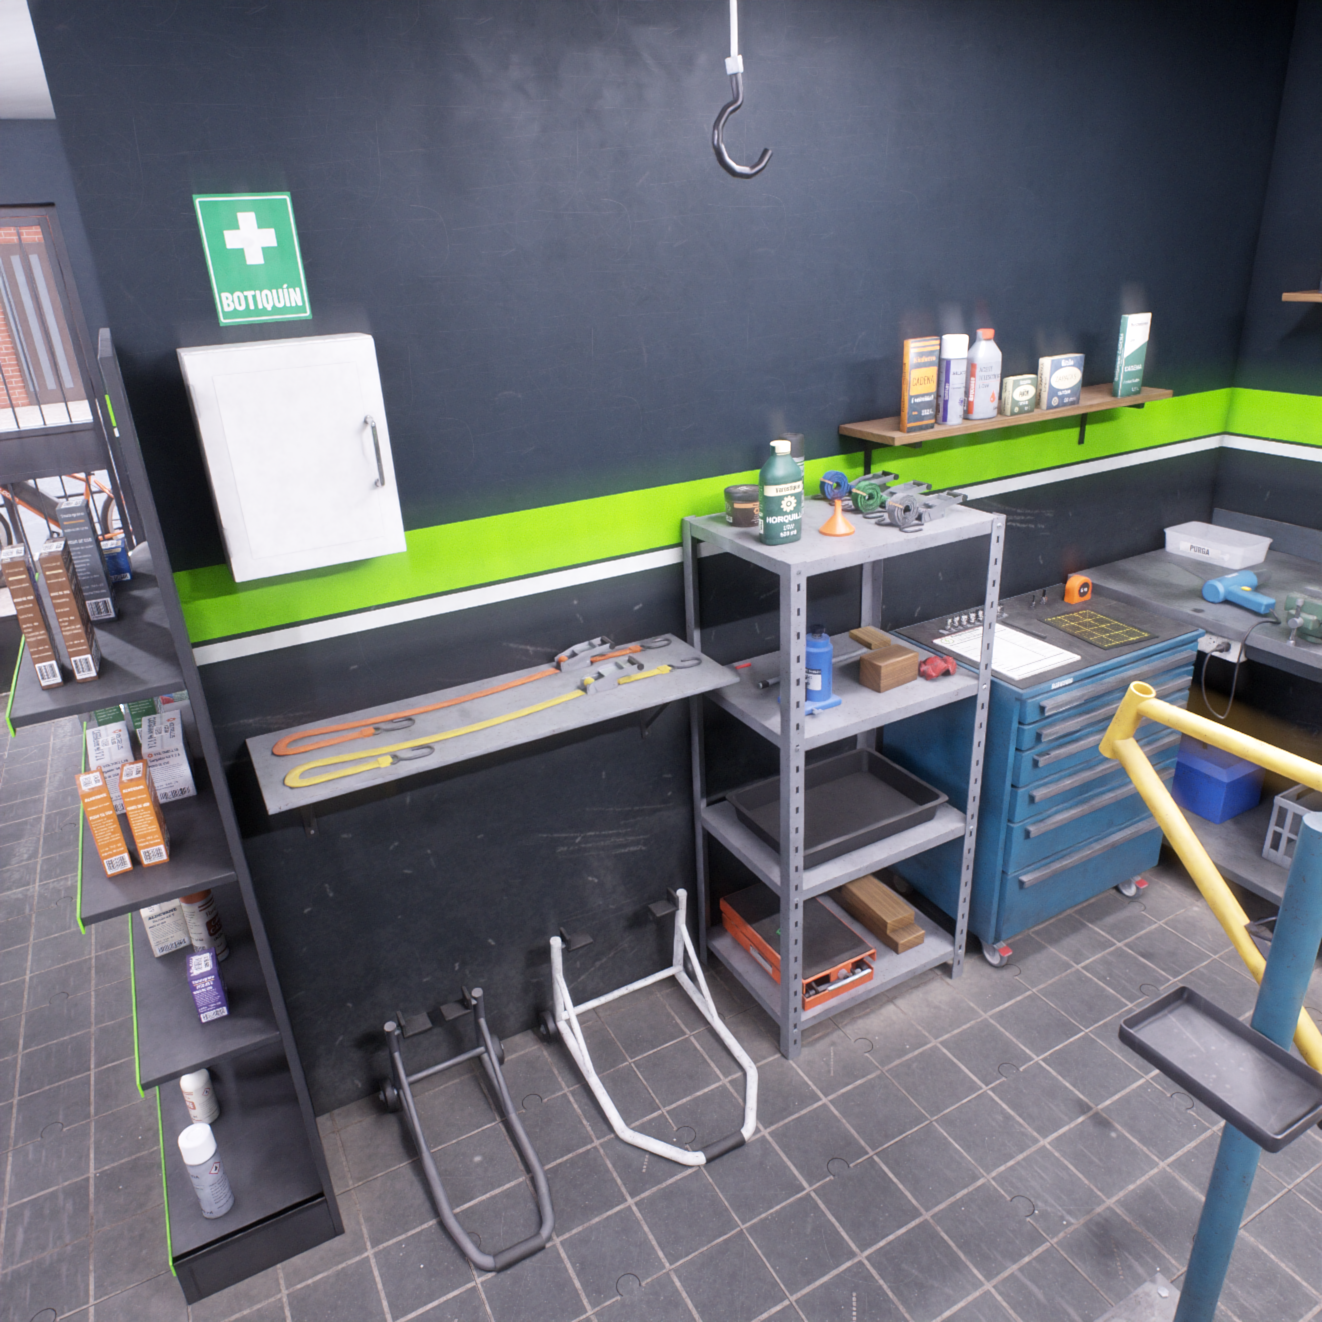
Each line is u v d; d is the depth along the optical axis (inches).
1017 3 84.67
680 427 82.43
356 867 81.29
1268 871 102.99
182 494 65.69
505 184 69.16
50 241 160.25
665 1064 91.45
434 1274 73.55
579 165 71.21
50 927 114.94
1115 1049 90.37
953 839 99.22
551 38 67.42
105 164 57.76
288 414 62.86
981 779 93.45
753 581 91.53
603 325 76.16
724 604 90.78
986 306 94.25
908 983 99.72
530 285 72.38
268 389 61.80
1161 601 102.96
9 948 111.70
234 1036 67.97
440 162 66.63
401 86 63.96
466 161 67.41
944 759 97.60
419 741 71.05
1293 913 46.84
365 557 68.39
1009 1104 85.32
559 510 79.53
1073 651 93.57
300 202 63.37
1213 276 108.77
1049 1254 72.62
